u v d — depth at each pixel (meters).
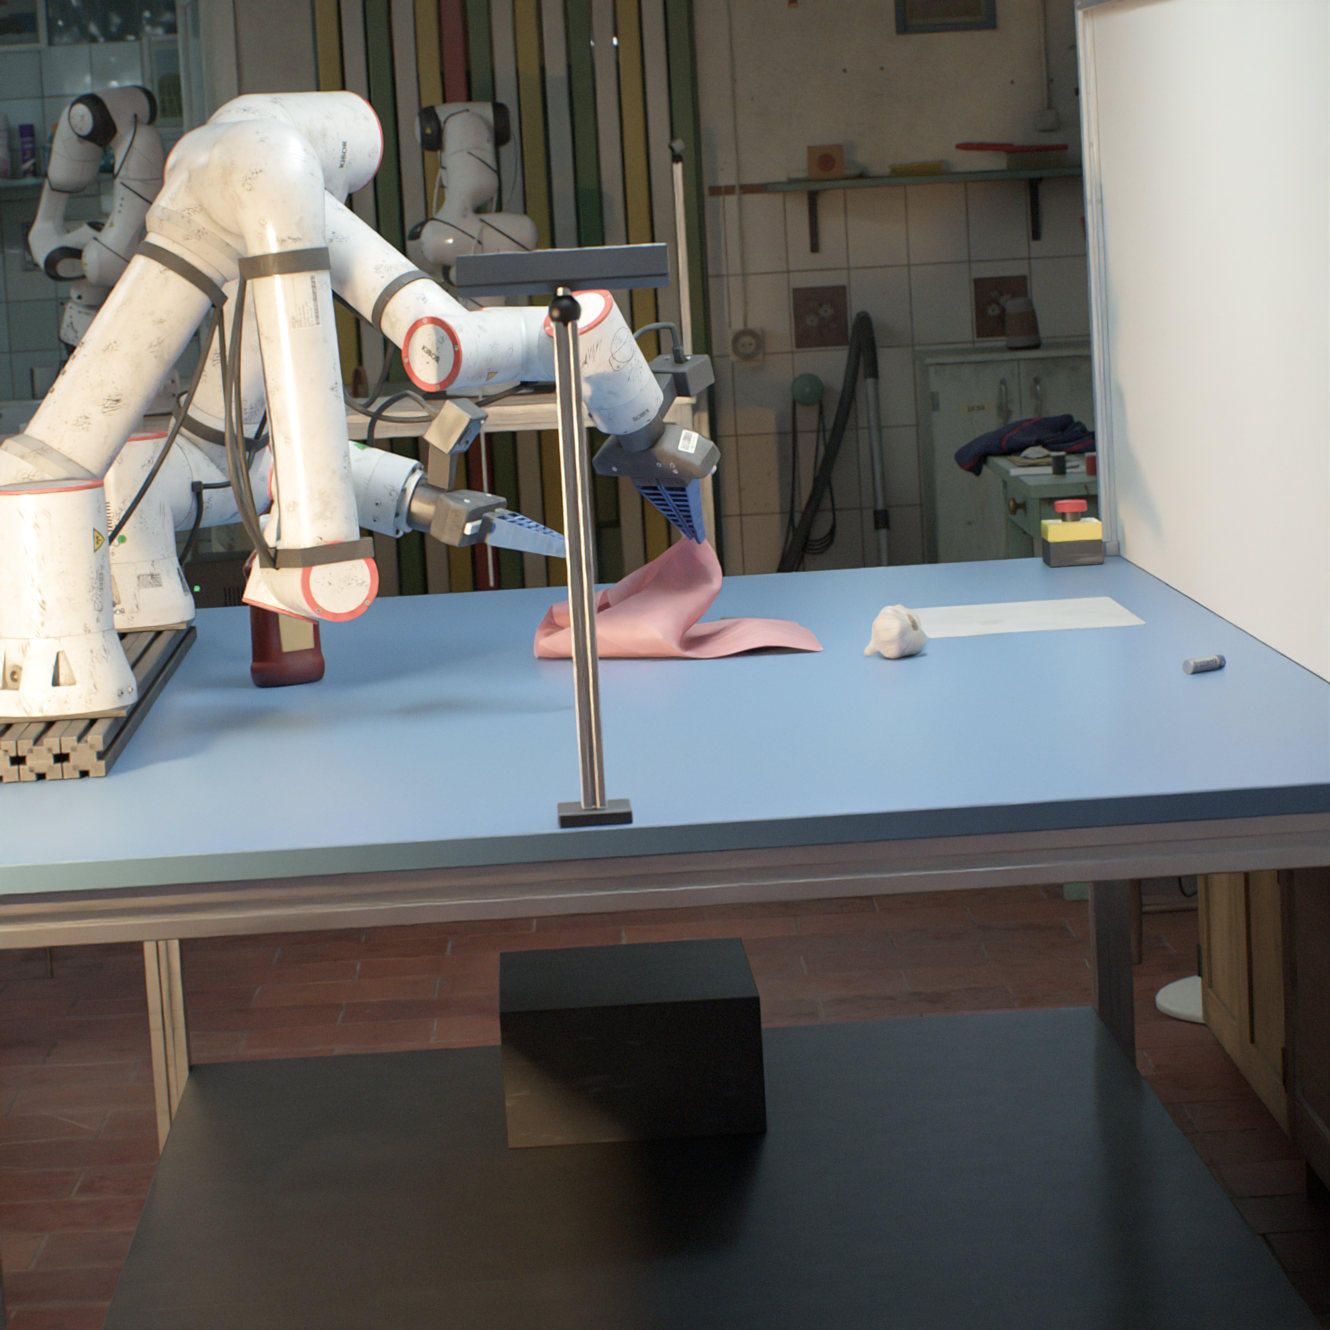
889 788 3.294
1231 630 4.218
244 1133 4.709
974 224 9.964
